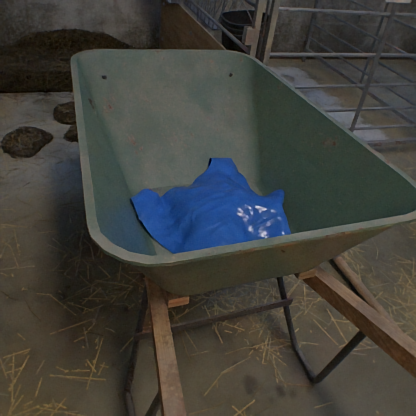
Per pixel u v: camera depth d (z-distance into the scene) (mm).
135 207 942
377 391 1151
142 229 947
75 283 1328
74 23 2762
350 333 1297
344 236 724
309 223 990
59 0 2654
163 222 971
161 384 661
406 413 1110
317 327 1301
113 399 1049
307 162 1043
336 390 1139
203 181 1069
